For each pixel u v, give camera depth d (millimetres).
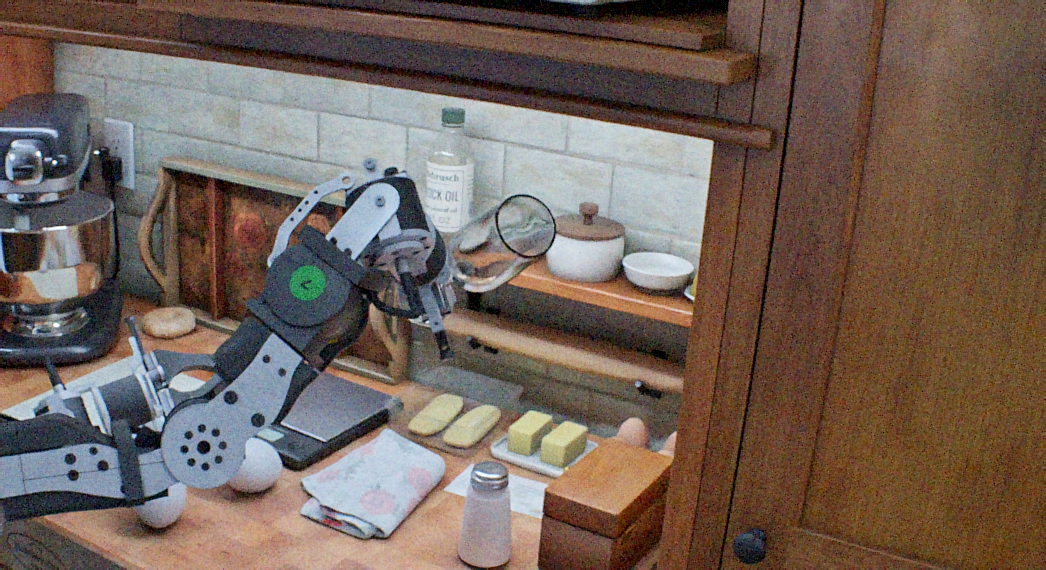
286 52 1084
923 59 815
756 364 939
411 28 927
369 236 792
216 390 806
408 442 1314
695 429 982
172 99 1675
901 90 829
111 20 1189
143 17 1164
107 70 1729
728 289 934
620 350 1372
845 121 849
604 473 1160
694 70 822
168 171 1674
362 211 798
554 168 1396
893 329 882
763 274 915
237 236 1662
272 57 1075
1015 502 868
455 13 926
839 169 861
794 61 857
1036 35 769
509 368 1510
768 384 938
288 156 1594
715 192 916
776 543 974
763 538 975
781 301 913
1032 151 793
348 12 953
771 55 862
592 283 1310
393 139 1500
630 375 1357
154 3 1057
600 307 1422
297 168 1591
